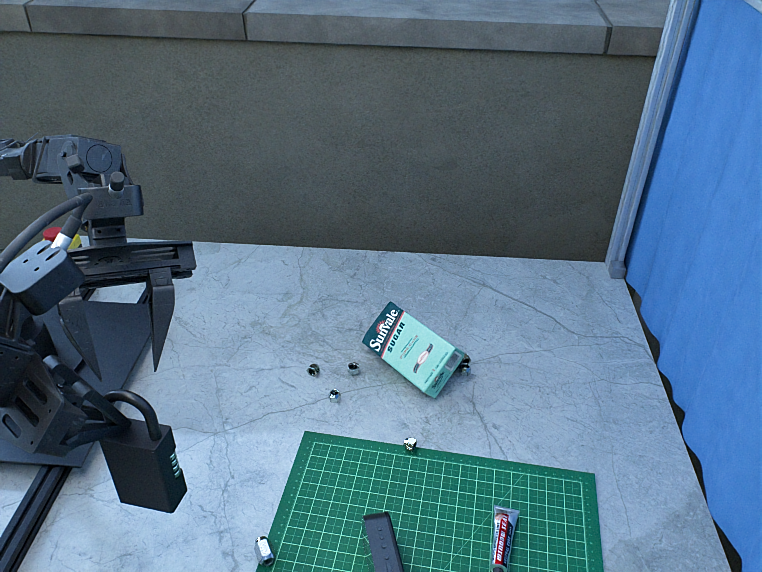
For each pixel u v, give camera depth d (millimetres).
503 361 1235
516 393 1171
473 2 1558
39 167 707
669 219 1226
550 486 1014
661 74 1217
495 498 995
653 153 1334
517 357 1244
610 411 1140
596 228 1743
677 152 1223
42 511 958
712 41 1096
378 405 1144
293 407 1139
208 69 1582
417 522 962
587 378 1202
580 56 1495
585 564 913
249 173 1734
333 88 1584
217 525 957
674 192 1209
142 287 1400
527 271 1462
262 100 1616
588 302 1378
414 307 1358
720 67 1049
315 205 1773
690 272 1111
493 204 1728
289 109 1623
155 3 1520
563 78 1526
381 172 1701
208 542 936
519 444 1081
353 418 1121
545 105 1566
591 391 1177
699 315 1082
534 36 1458
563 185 1680
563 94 1547
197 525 957
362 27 1477
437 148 1651
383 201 1749
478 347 1265
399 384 1185
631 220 1394
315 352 1248
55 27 1533
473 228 1774
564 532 952
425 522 962
